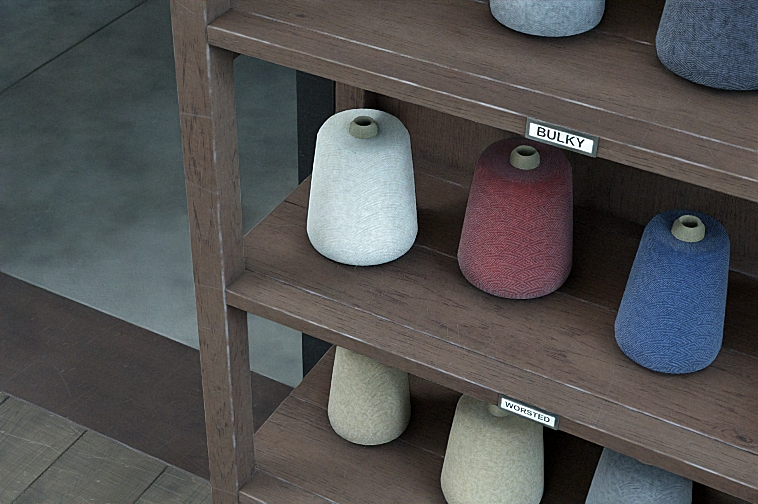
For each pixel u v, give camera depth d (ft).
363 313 4.842
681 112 3.880
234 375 5.241
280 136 11.152
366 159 4.781
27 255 9.736
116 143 11.013
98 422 8.334
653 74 4.064
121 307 9.266
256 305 4.899
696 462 4.260
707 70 3.905
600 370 4.612
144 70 12.032
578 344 4.723
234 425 5.383
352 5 4.413
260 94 11.719
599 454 5.827
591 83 4.011
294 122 11.341
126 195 10.394
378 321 4.806
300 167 6.130
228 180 4.717
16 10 12.954
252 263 5.076
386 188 4.860
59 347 8.909
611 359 4.661
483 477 5.299
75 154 10.864
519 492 5.353
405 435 5.900
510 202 4.662
